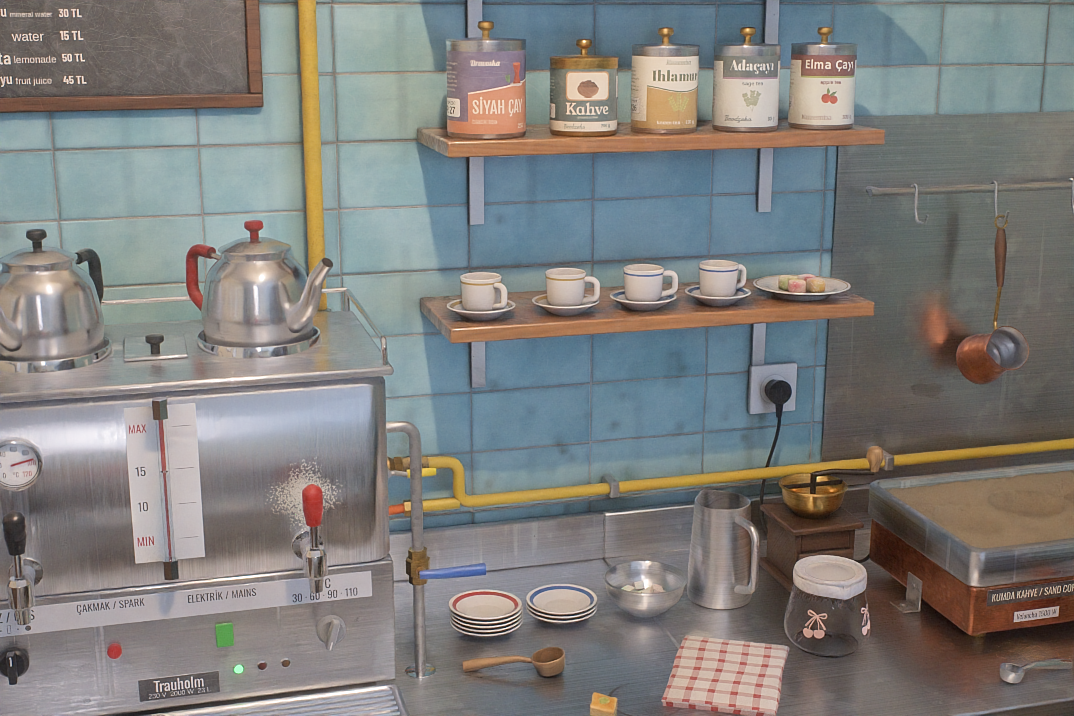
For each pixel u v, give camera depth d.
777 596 2.217
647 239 2.268
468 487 2.288
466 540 2.288
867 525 2.490
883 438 2.474
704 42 2.213
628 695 1.904
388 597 1.851
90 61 1.966
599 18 2.158
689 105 2.017
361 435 1.787
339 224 2.128
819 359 2.406
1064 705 1.896
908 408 2.473
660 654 2.022
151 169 2.034
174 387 1.702
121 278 2.059
